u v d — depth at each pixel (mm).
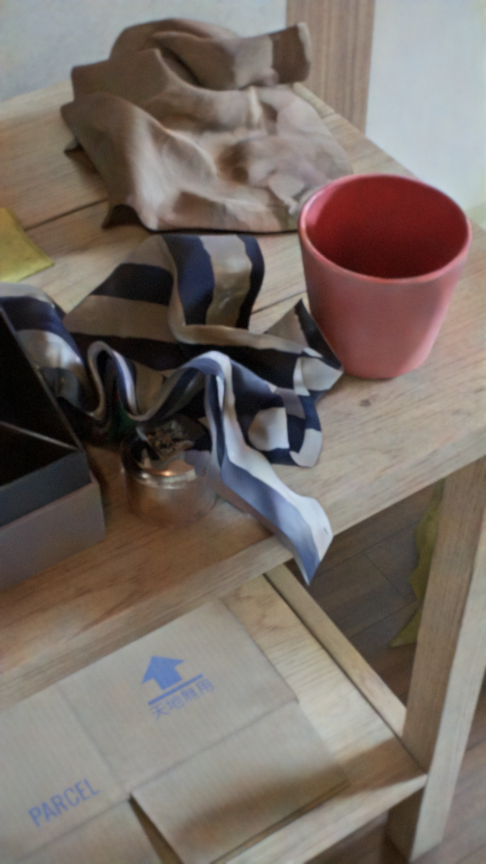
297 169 952
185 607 720
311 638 1334
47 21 1027
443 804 1311
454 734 1195
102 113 909
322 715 1270
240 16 1136
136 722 1254
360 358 792
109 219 926
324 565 1655
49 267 889
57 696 1274
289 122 1001
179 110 938
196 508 723
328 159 963
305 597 1395
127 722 1254
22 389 720
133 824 1180
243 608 1360
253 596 1371
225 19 1128
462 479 938
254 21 1148
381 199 810
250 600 1367
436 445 772
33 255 894
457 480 945
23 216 929
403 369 806
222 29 990
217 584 724
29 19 1017
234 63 955
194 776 1214
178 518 723
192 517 726
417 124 1419
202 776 1214
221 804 1194
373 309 748
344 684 1295
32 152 985
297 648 1325
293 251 900
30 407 722
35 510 676
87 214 931
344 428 782
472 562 978
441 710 1139
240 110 964
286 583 1408
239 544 720
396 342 775
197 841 1168
